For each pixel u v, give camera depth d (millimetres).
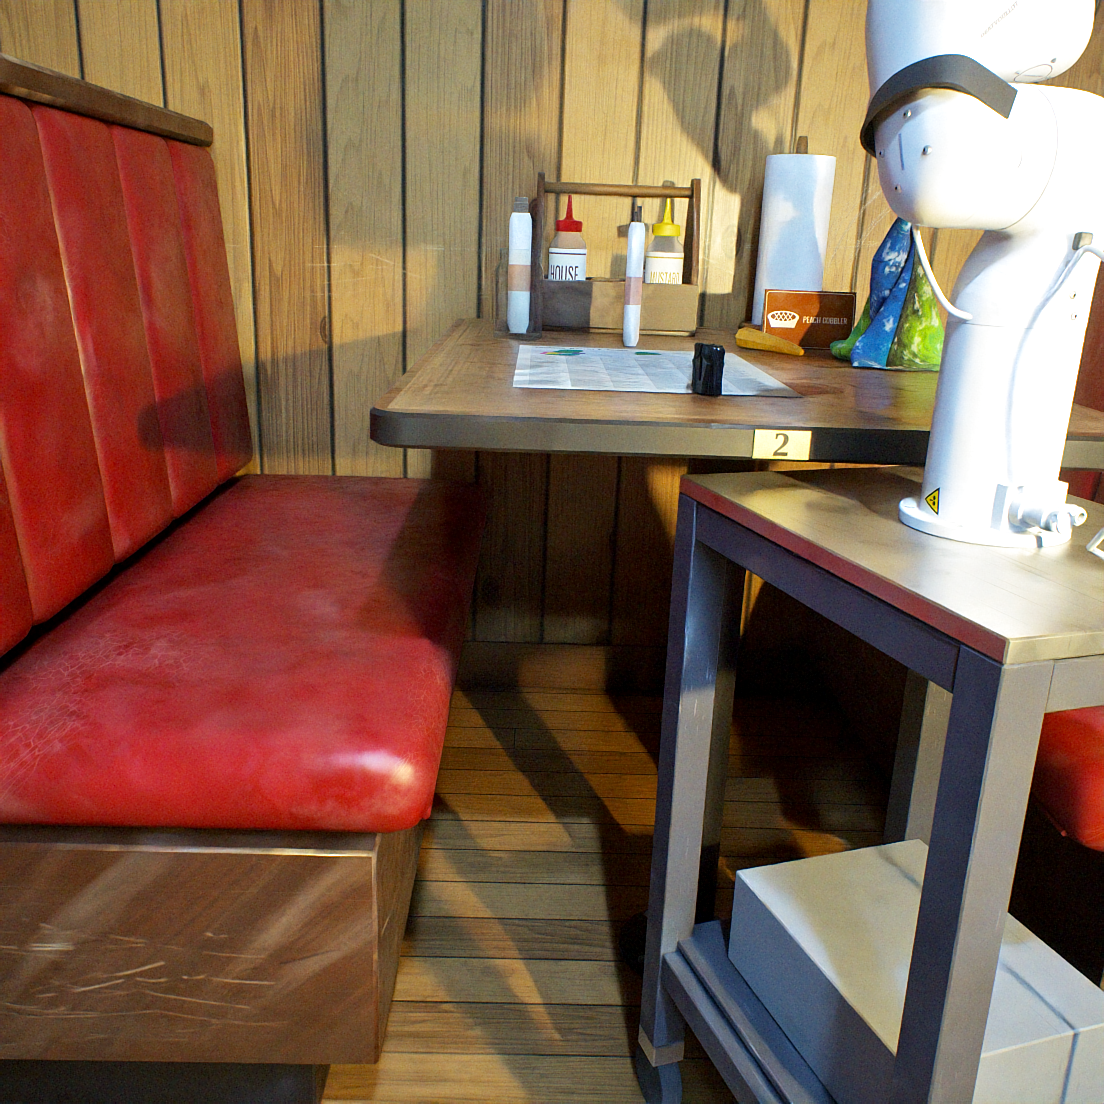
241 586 1350
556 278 1755
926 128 686
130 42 1832
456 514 1757
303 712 1022
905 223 1364
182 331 1643
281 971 1018
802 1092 886
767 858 1613
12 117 1147
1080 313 738
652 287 1742
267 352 1988
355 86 1856
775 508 850
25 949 1006
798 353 1497
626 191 1772
